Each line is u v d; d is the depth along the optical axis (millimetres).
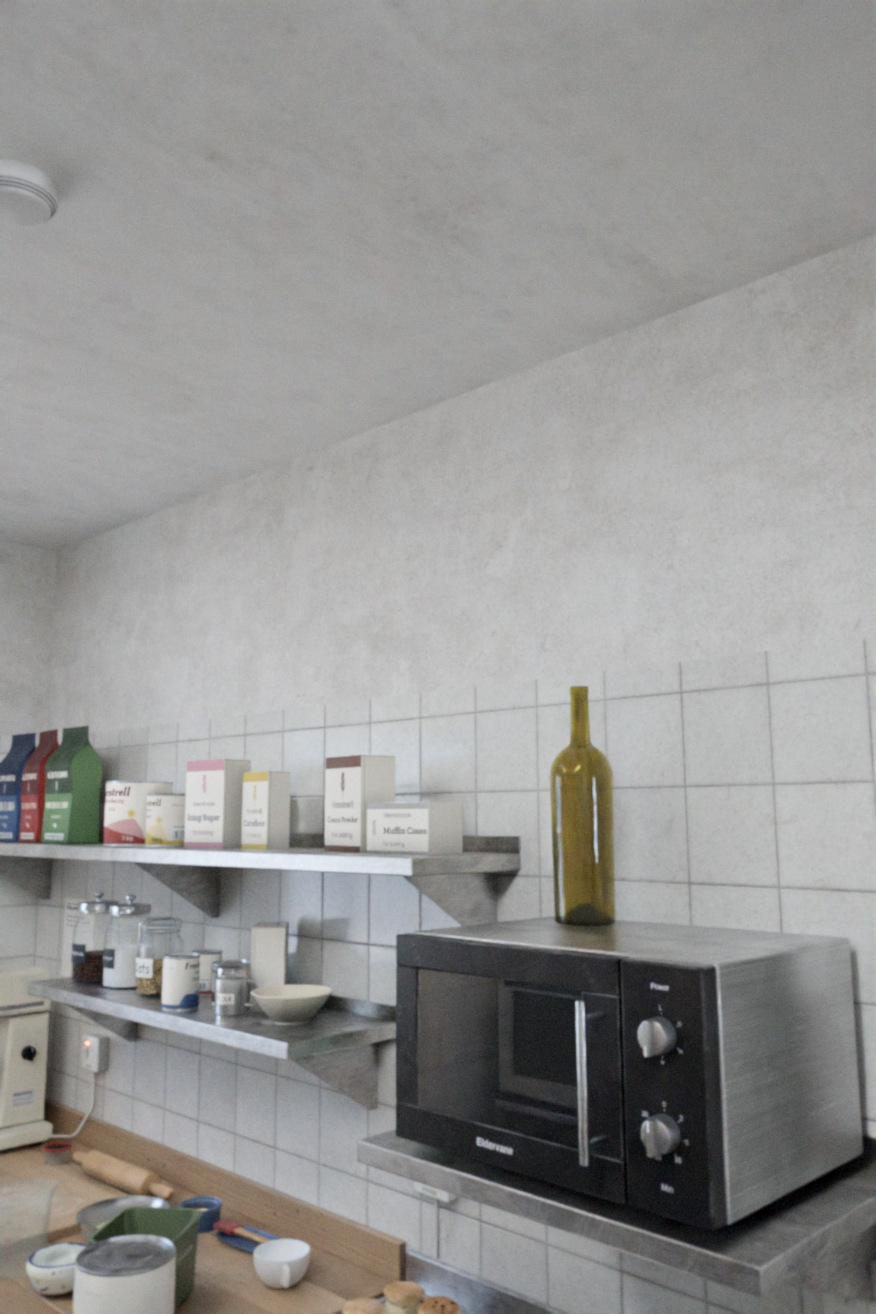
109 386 2097
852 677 1504
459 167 1396
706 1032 1164
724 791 1625
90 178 1416
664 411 1789
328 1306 1871
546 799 1867
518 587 1977
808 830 1524
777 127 1317
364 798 1954
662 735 1714
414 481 2214
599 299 1753
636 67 1211
